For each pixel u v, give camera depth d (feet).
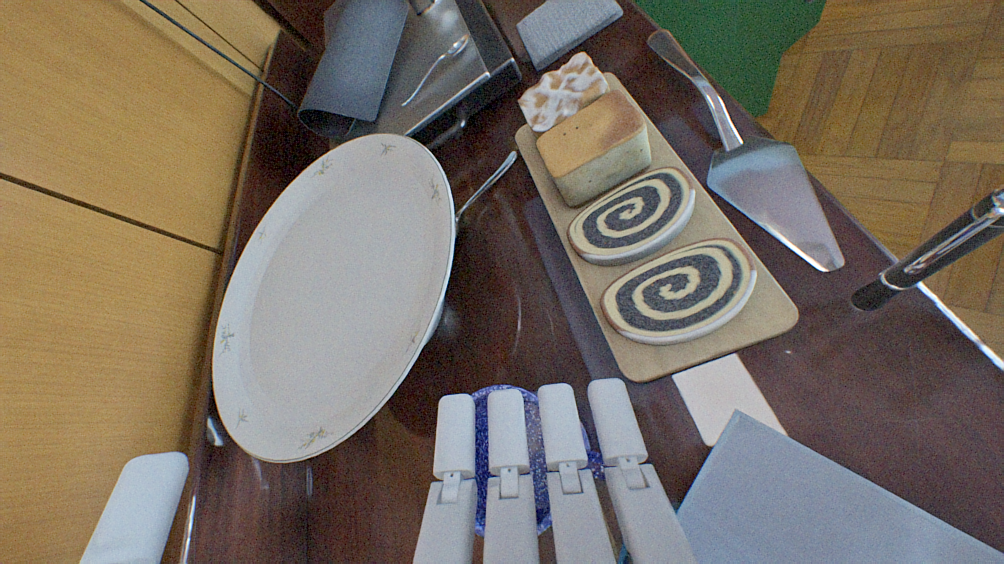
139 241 1.202
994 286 2.542
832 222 0.718
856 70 3.433
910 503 0.552
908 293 0.631
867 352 0.631
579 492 0.356
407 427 1.059
